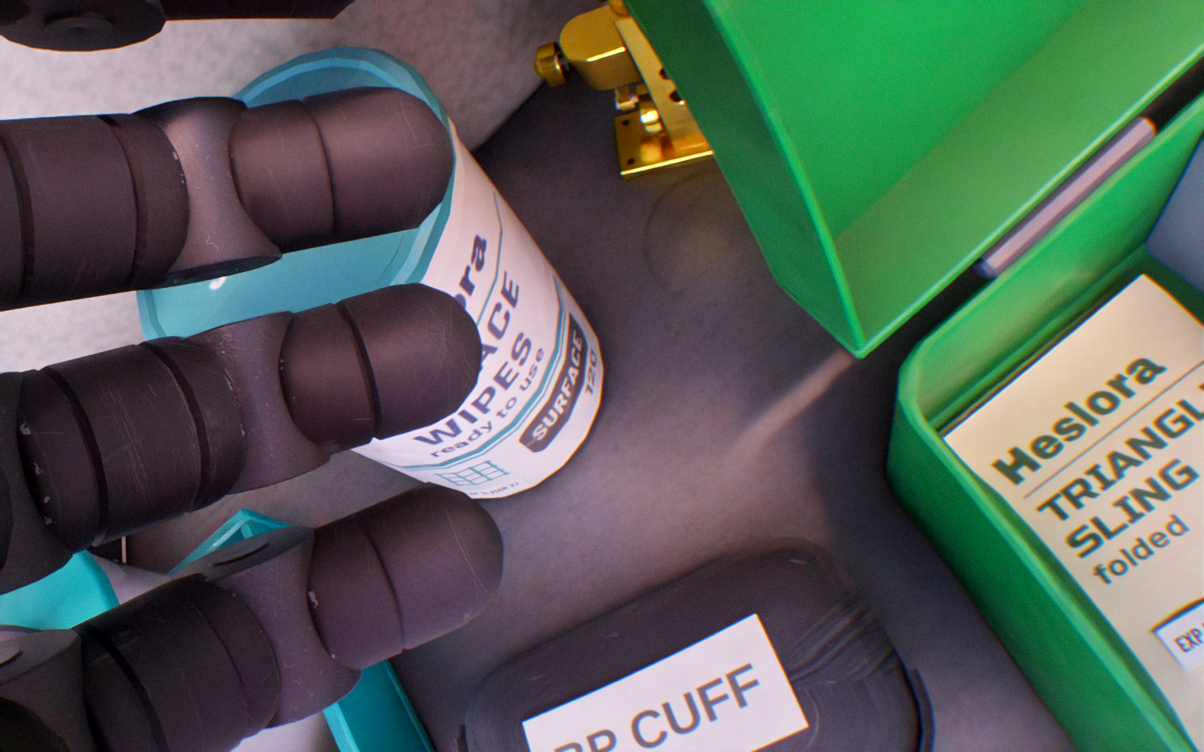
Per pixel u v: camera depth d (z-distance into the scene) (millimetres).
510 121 359
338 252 205
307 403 115
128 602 110
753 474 222
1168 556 99
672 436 252
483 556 103
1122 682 78
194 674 97
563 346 248
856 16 121
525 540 290
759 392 228
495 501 308
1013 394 146
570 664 214
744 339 237
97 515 105
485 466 270
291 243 109
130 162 99
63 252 96
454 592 103
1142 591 102
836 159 143
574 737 198
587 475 277
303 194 103
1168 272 115
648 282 277
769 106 108
